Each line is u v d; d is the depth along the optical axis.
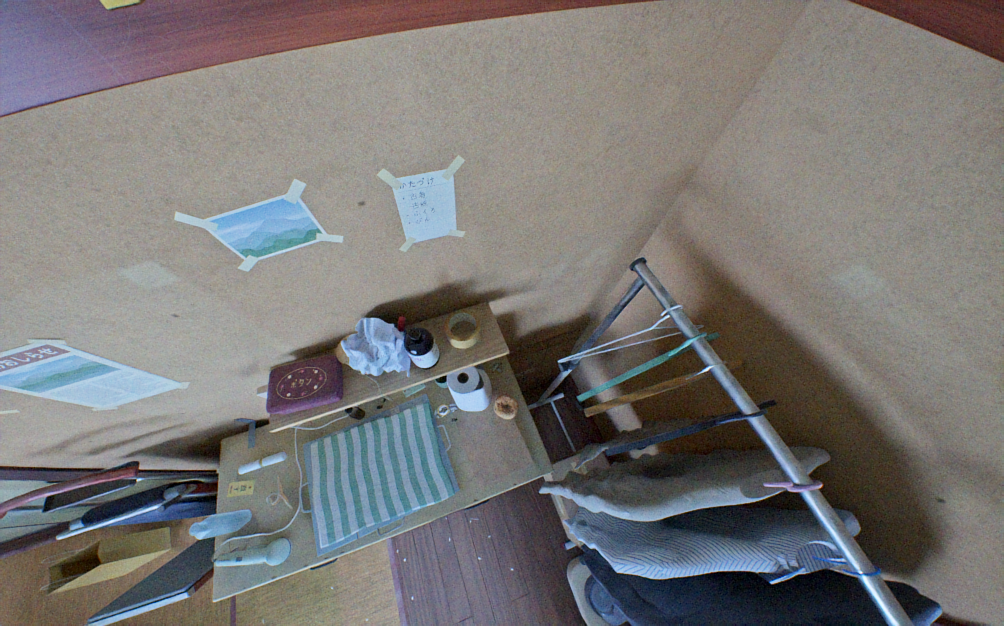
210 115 0.308
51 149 0.280
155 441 0.939
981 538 0.389
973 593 0.406
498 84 0.383
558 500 1.374
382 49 0.313
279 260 0.505
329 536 0.880
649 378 1.107
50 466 0.841
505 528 1.529
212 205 0.389
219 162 0.349
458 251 0.648
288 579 1.431
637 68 0.424
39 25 0.203
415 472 0.968
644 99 0.473
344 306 0.677
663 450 1.152
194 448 1.104
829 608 0.412
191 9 0.228
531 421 1.051
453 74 0.356
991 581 0.384
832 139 0.443
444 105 0.384
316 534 0.887
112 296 0.447
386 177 0.442
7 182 0.286
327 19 0.264
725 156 0.612
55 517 1.298
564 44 0.366
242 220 0.420
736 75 0.488
